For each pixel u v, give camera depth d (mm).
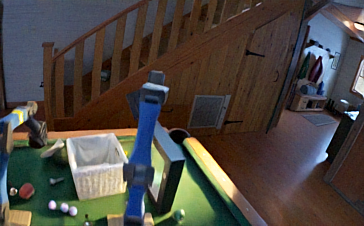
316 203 2266
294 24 2915
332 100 6060
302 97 4924
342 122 3000
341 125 3018
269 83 3287
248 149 3151
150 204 1040
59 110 2185
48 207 852
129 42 3124
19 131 2357
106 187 985
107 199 1004
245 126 3539
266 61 3037
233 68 2881
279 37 2918
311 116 5146
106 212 933
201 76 2739
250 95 3234
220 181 1226
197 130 3164
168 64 2462
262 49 2897
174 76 2569
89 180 915
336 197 2396
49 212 830
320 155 3392
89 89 2971
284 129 4056
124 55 3162
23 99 2799
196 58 2567
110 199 1009
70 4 2488
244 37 2705
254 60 2934
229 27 2530
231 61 2811
